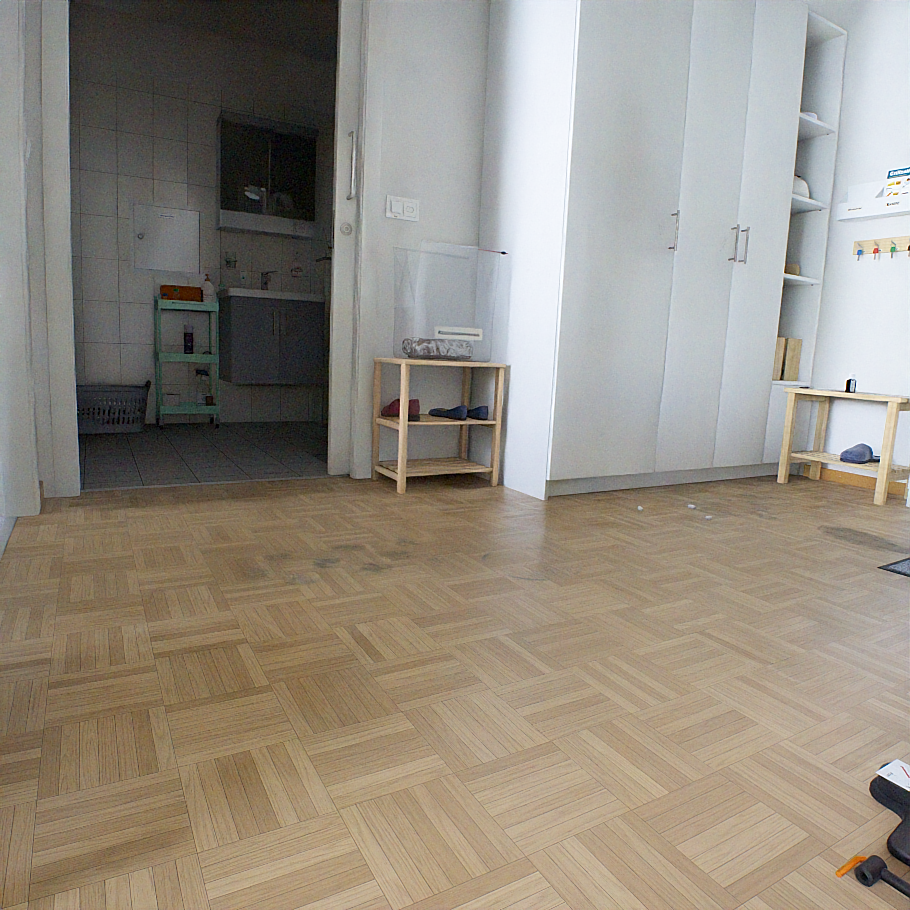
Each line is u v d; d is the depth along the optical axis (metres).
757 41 2.558
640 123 2.319
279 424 4.254
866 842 0.714
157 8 3.508
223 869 0.646
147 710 0.923
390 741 0.884
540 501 2.384
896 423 2.533
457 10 2.521
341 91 2.401
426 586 1.478
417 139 2.530
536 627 1.282
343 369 2.589
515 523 2.061
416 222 2.587
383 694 1.006
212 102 3.868
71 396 2.071
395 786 0.791
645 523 2.132
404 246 2.578
